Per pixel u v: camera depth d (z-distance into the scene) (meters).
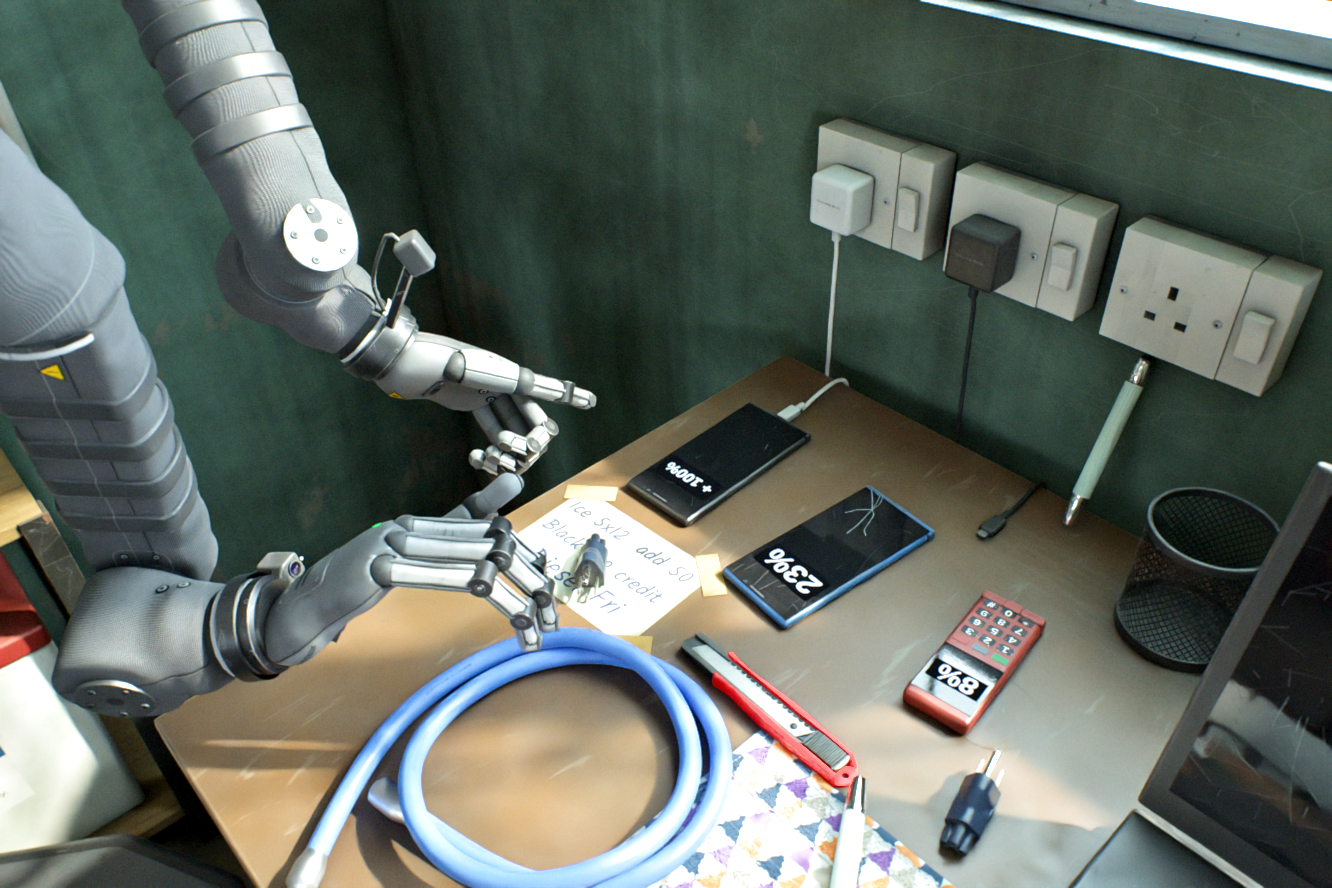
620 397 1.408
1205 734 0.561
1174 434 0.798
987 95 0.790
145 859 1.177
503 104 1.302
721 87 0.998
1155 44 0.693
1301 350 0.697
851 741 0.670
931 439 0.913
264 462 1.609
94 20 1.189
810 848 0.607
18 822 1.299
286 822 0.640
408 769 0.631
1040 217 0.763
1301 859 0.536
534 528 0.841
